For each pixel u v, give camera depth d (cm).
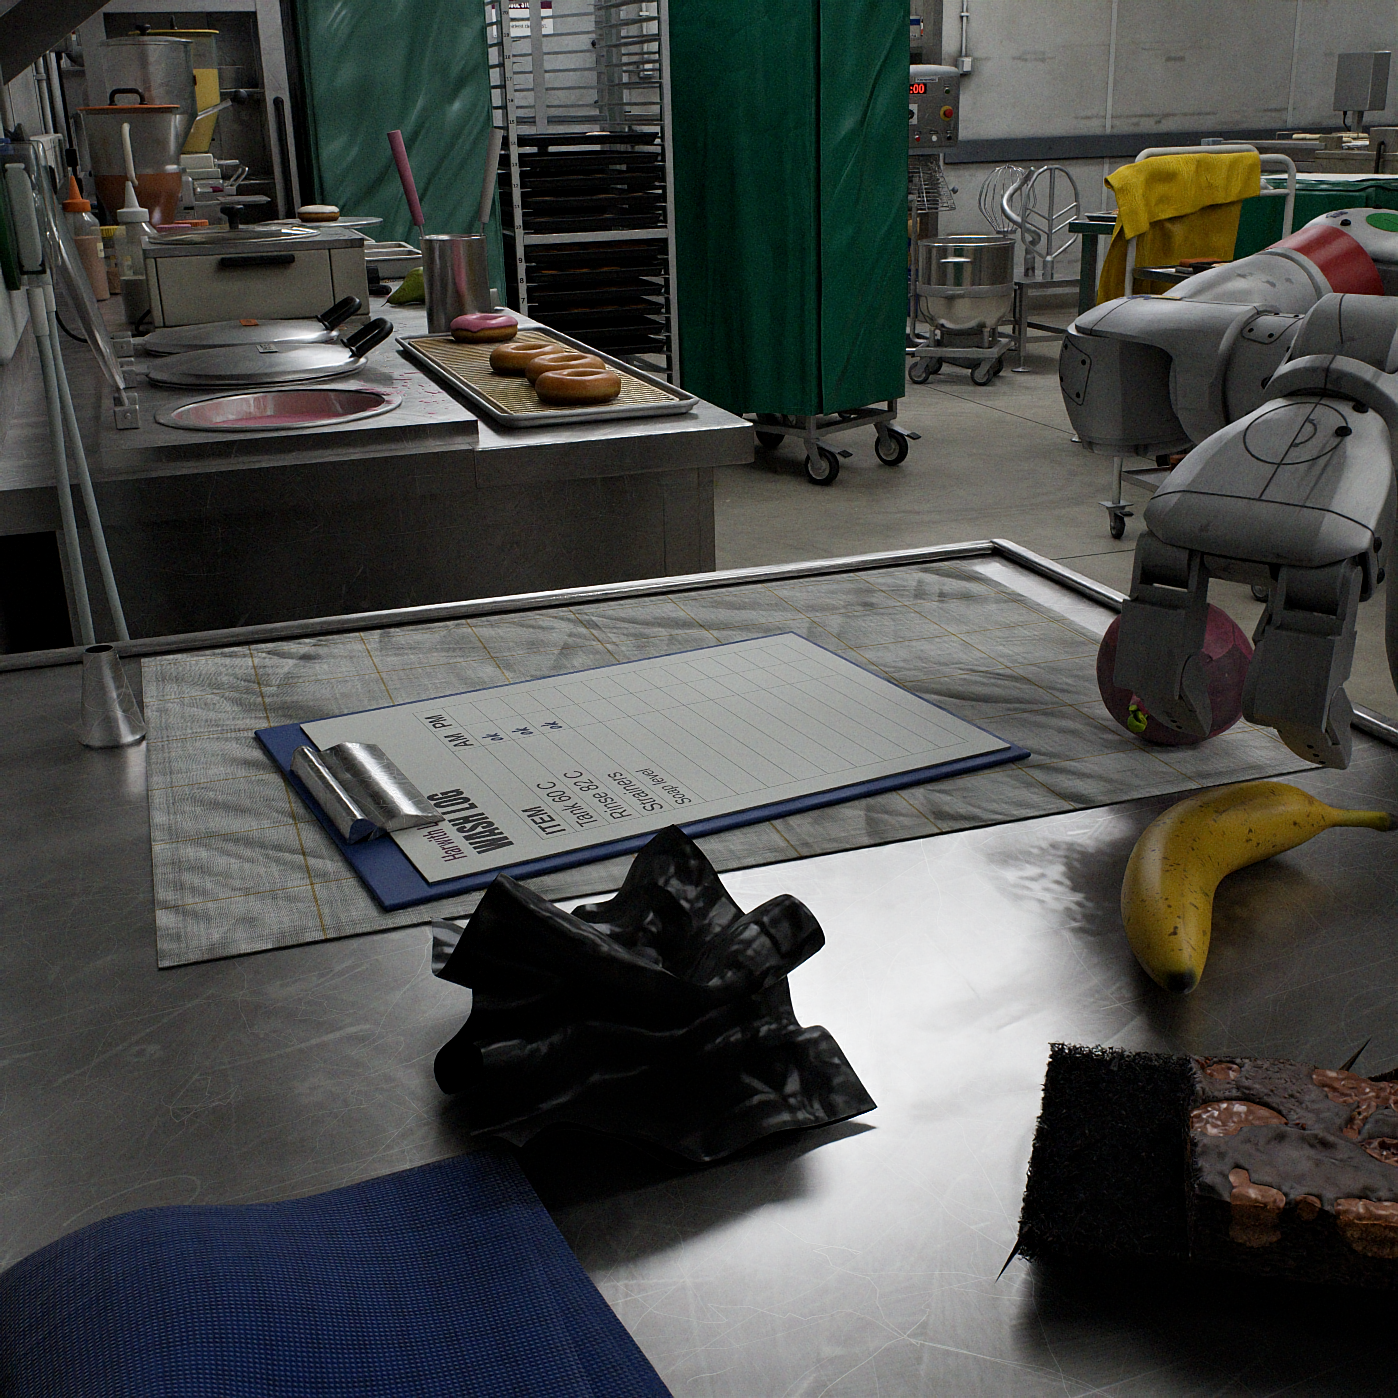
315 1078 54.4
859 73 509.6
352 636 99.9
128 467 148.5
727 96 521.7
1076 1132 47.4
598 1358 41.1
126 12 462.5
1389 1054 54.0
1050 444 598.7
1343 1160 42.0
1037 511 502.9
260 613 155.4
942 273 708.4
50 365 107.6
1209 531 60.6
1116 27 911.9
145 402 172.0
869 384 548.9
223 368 180.3
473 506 158.8
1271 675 60.0
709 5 517.4
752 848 70.0
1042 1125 47.7
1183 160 440.0
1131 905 59.2
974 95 897.8
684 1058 54.4
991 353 714.6
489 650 96.6
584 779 76.4
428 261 228.0
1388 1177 41.3
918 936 62.5
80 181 410.3
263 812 75.0
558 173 576.3
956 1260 45.0
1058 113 917.0
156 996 59.8
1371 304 64.6
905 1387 40.6
